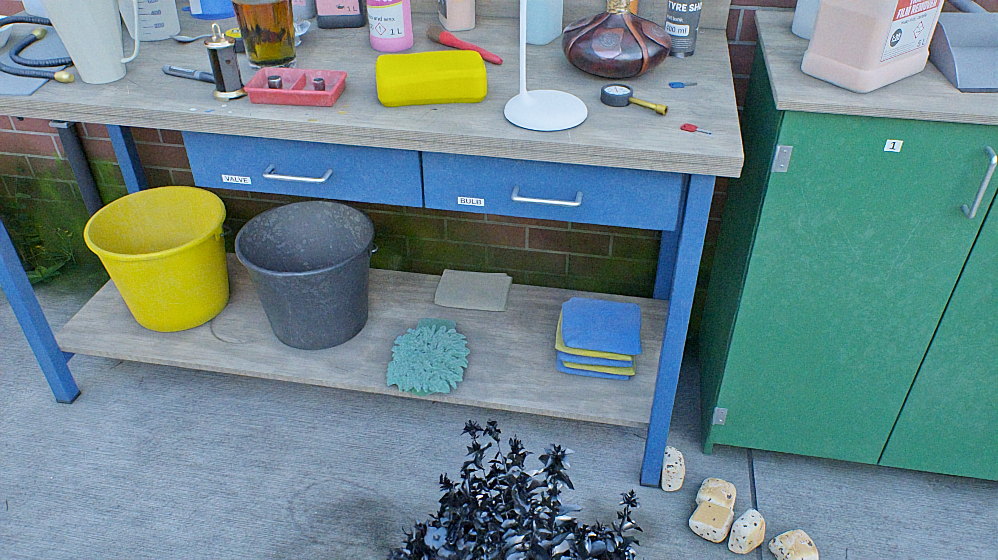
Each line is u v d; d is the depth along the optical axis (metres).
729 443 1.756
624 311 1.829
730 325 1.599
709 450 1.806
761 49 1.583
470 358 1.850
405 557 1.121
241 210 2.203
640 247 2.035
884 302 1.463
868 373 1.568
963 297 1.426
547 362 1.838
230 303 2.021
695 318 2.140
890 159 1.297
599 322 1.801
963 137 1.253
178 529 1.655
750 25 1.654
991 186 1.293
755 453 1.820
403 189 1.388
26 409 1.937
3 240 1.679
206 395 1.975
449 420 1.905
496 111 1.316
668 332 1.471
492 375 1.803
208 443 1.847
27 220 2.358
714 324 1.846
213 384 2.007
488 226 2.083
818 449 1.717
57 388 1.922
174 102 1.347
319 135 1.295
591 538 1.165
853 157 1.306
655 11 1.643
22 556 1.604
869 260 1.416
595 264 2.093
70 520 1.674
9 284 1.726
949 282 1.413
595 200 1.330
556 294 2.049
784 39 1.479
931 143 1.268
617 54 1.348
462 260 2.167
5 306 2.268
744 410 1.688
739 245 1.594
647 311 1.991
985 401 1.557
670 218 1.324
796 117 1.283
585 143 1.220
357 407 1.941
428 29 1.566
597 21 1.397
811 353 1.564
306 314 1.783
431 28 1.561
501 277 2.102
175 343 1.895
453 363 1.789
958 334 1.475
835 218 1.379
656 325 1.947
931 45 1.386
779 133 1.307
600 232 2.030
